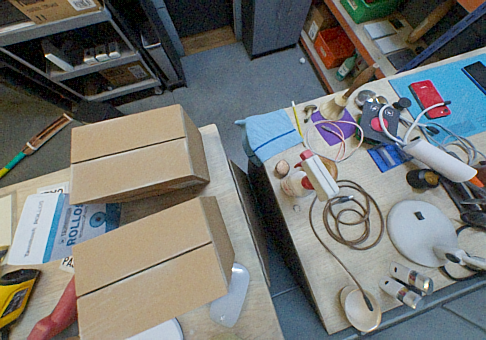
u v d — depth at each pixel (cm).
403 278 31.4
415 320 29.5
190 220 20.0
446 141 41.6
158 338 25.4
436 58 88.2
